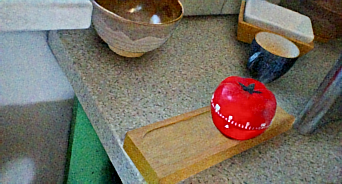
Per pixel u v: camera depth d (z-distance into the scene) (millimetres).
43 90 543
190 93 426
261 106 322
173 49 497
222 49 537
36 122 578
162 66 456
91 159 665
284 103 464
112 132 345
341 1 685
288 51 497
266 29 547
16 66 492
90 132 612
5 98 517
